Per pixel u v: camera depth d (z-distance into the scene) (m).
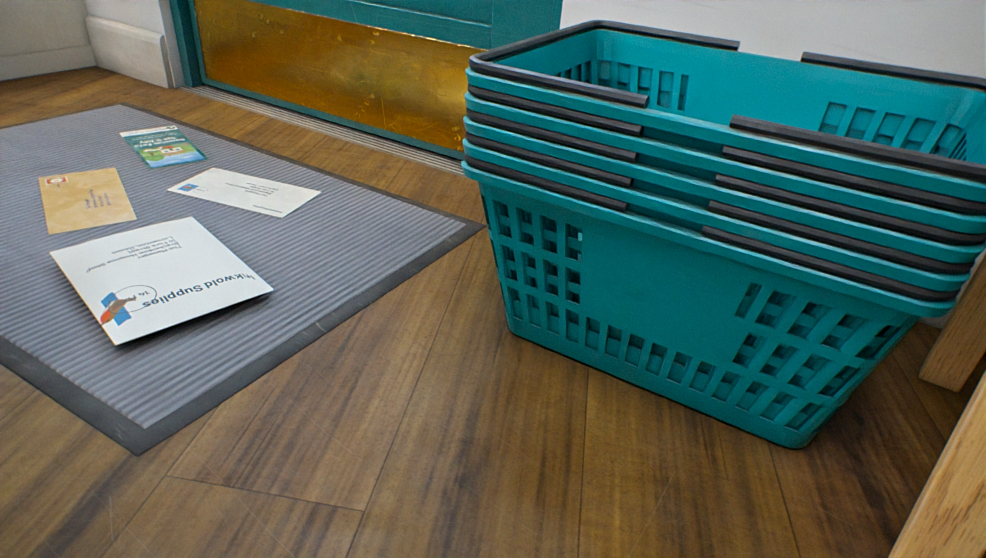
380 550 0.534
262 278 0.862
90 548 0.523
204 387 0.678
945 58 0.762
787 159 0.503
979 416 0.425
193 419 0.645
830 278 0.519
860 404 0.726
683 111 0.819
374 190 1.128
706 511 0.587
